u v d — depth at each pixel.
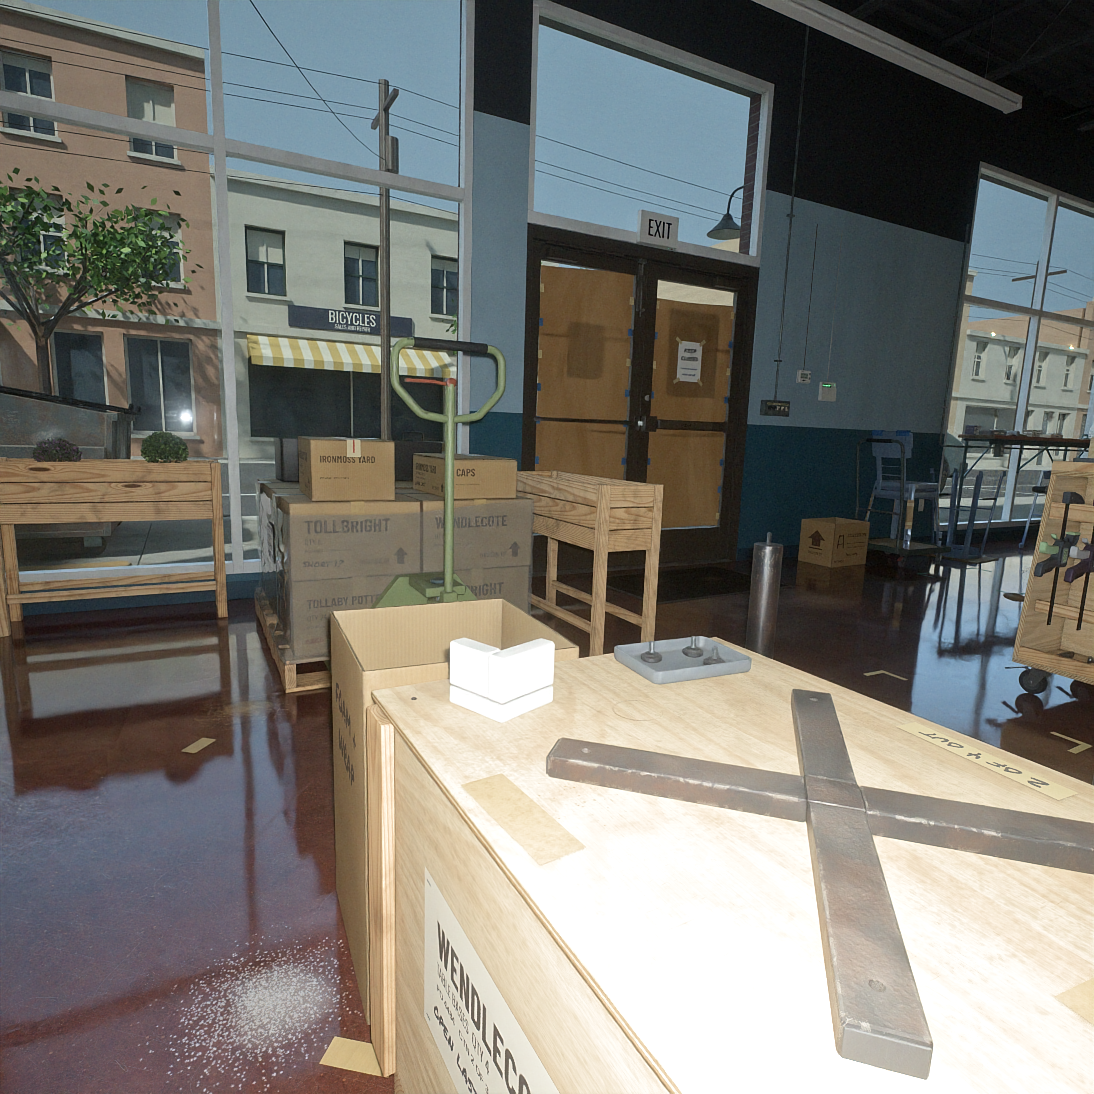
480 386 4.167
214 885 1.419
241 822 1.646
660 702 0.922
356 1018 1.113
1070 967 0.475
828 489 5.770
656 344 4.828
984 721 2.407
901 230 5.670
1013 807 0.684
